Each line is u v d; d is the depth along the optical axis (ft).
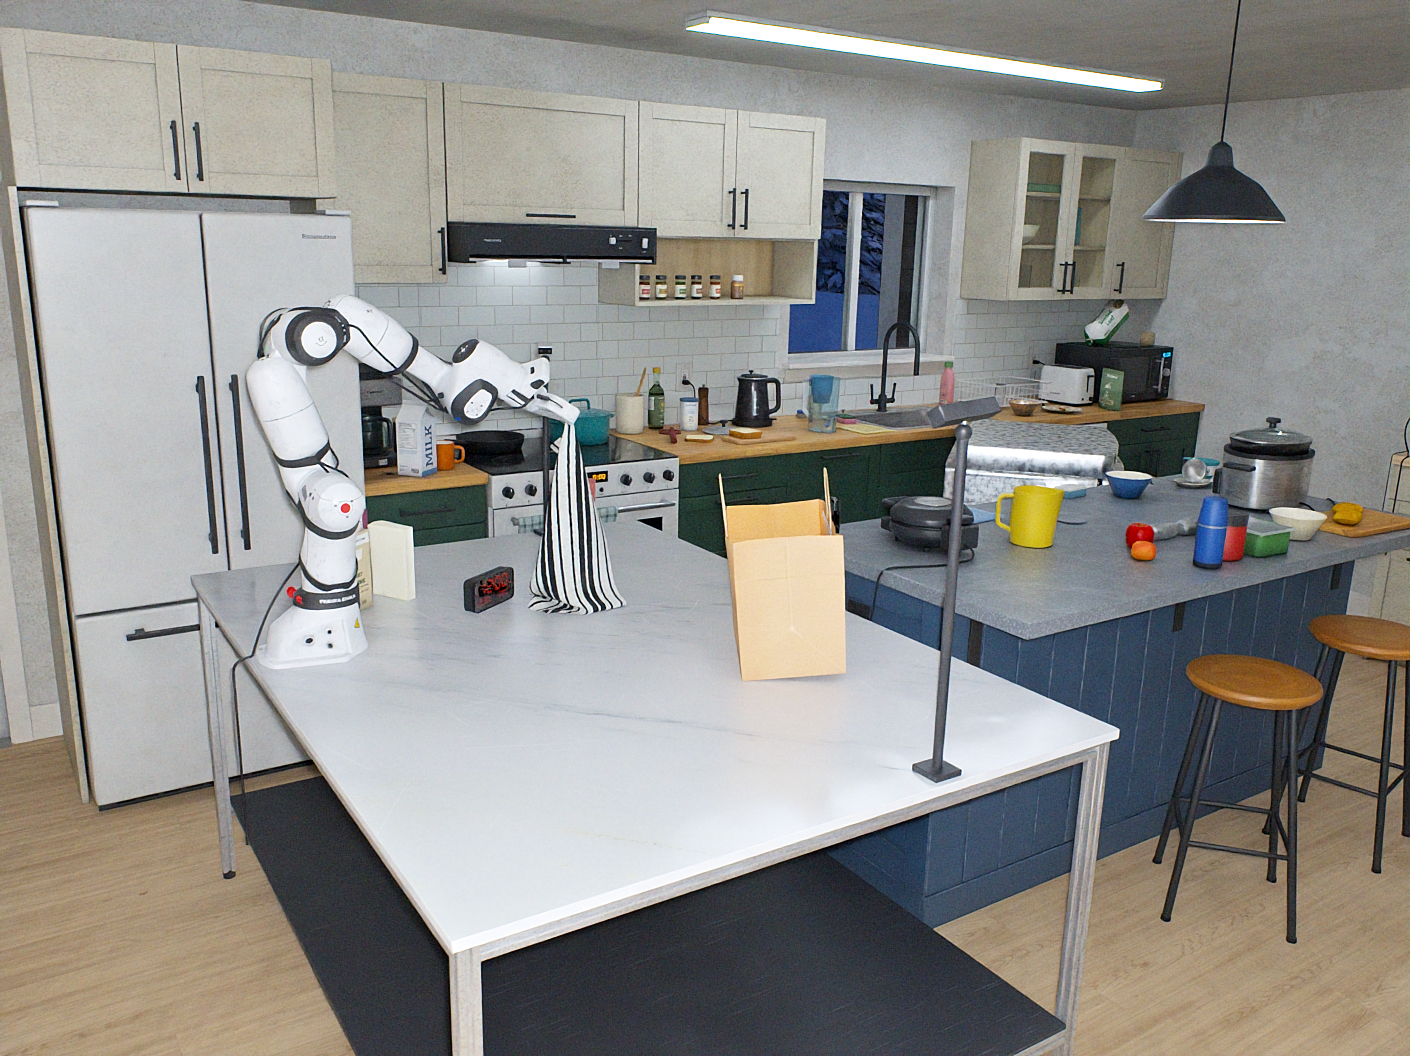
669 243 16.022
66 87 10.203
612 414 15.394
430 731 6.797
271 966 9.112
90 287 10.175
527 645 8.245
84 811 11.431
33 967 9.030
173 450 10.840
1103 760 7.104
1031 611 8.576
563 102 13.659
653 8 12.374
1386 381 17.685
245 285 10.871
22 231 10.511
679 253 16.144
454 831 5.675
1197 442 20.487
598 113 13.935
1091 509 11.923
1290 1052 8.417
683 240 16.134
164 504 10.900
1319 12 11.742
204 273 10.753
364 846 9.471
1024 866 10.342
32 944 9.316
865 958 8.156
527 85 14.483
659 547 10.907
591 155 14.028
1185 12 11.905
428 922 5.162
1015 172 18.062
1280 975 9.306
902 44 13.912
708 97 15.925
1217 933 9.855
